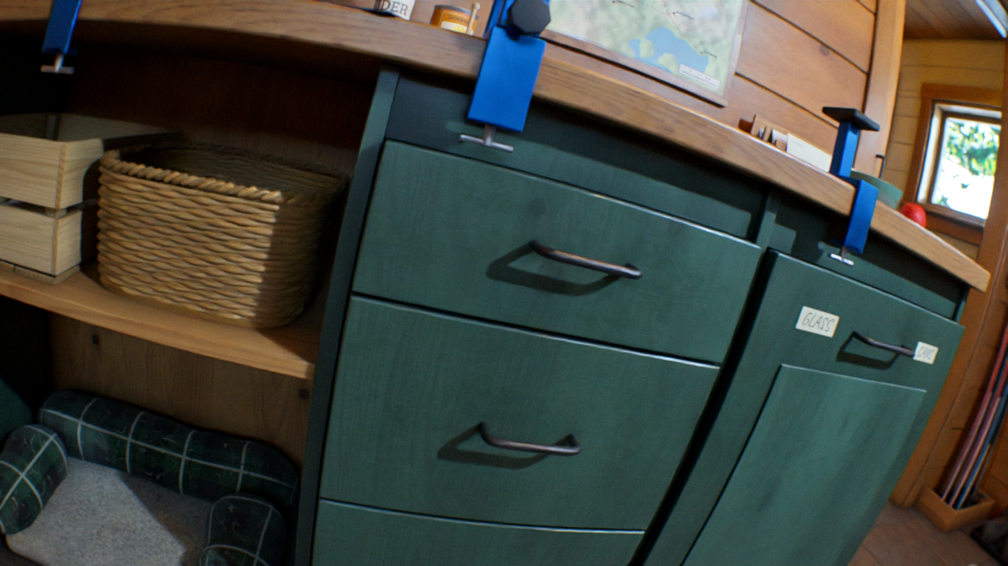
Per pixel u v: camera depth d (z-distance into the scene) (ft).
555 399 1.906
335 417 1.788
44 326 2.940
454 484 1.942
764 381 2.064
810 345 2.062
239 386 3.413
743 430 2.119
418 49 1.458
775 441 2.164
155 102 2.793
